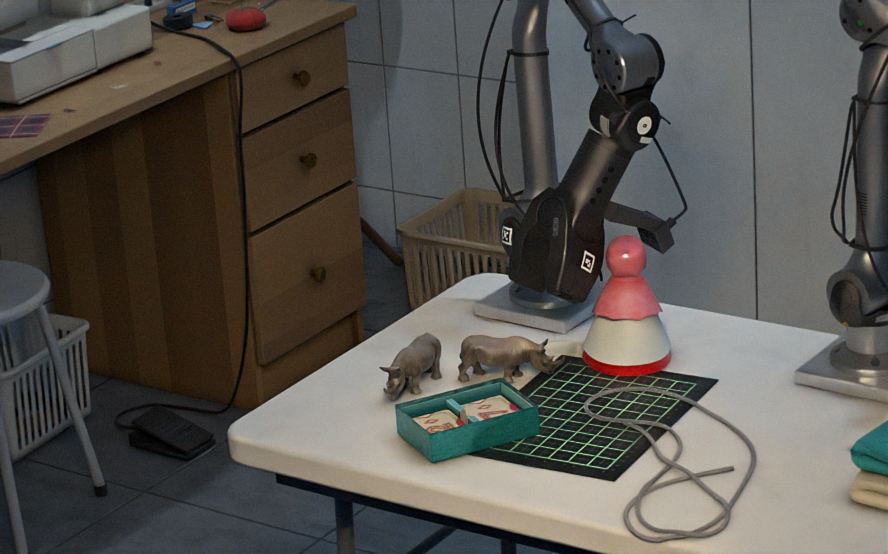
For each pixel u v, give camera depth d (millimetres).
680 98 4299
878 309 2886
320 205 4776
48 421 4663
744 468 2729
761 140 4233
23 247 4910
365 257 5519
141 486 4470
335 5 4731
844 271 2863
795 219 4250
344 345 4985
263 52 4505
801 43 4118
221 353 4750
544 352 2982
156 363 4866
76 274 4910
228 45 4509
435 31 5285
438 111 5358
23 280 4232
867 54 2795
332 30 4716
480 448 2814
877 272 2818
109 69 4415
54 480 4516
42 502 4430
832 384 2902
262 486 4441
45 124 4119
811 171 4197
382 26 5363
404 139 5440
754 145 4253
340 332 4965
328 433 2892
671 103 4313
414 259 5113
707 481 2705
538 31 3073
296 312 4764
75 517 4364
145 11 4464
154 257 4763
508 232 3142
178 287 4754
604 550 2633
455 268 5417
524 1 3079
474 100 5291
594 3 2953
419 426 2801
